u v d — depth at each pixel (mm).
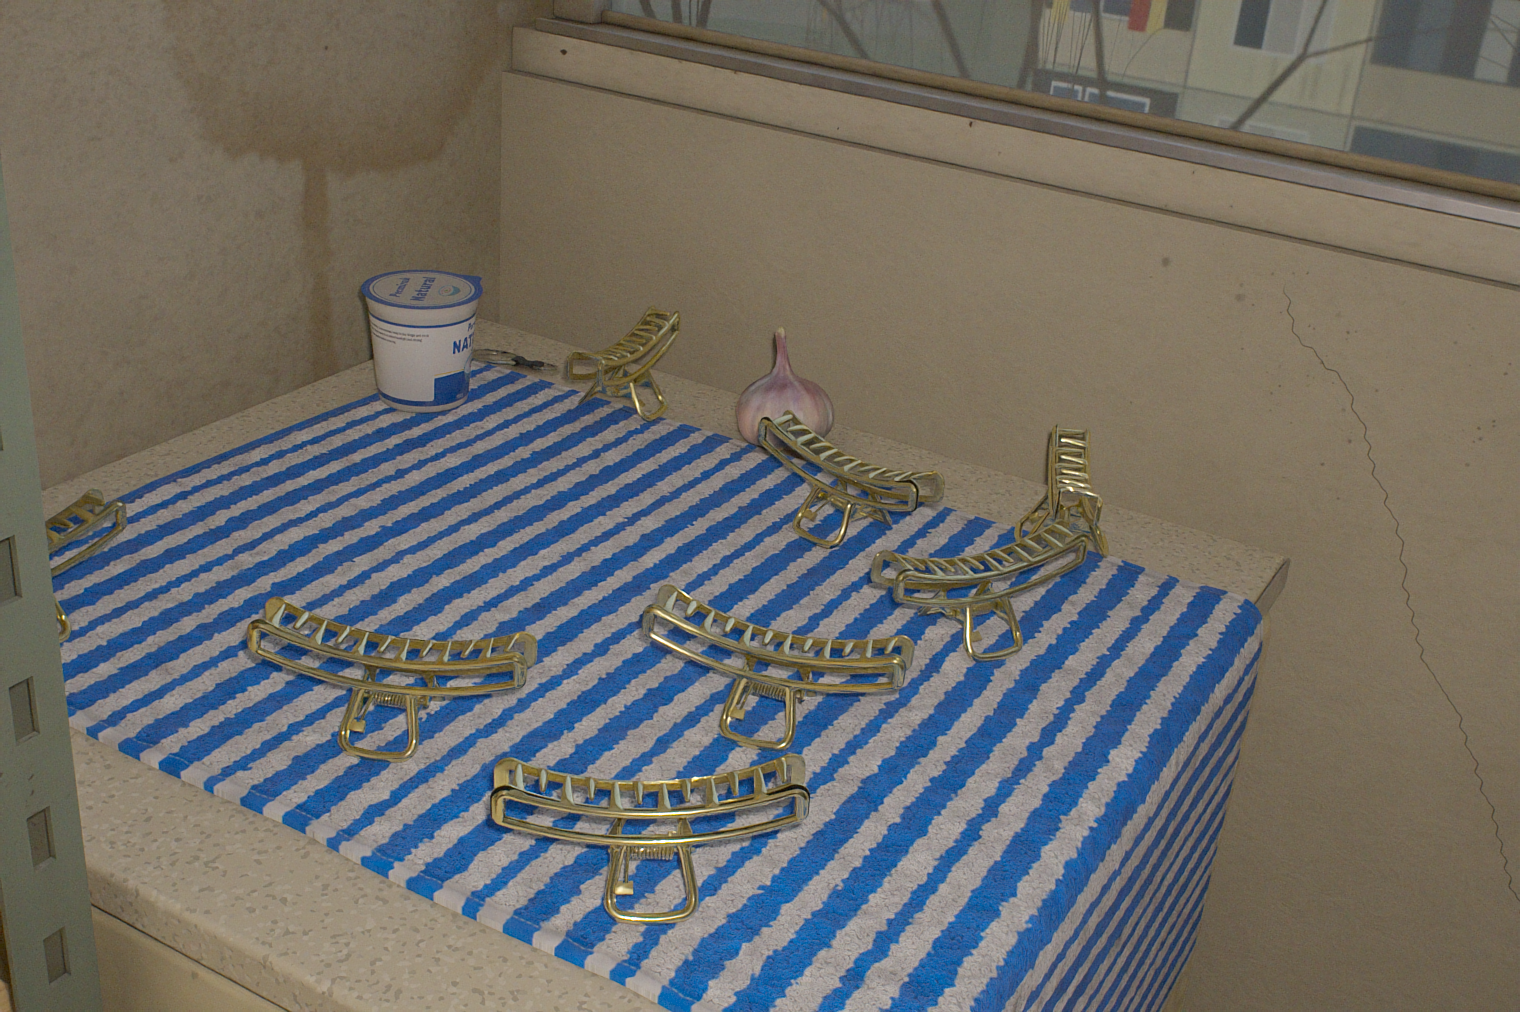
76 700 704
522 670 671
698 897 608
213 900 605
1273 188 933
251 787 660
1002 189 1004
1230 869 1086
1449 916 1021
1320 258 925
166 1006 629
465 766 682
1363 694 999
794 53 1114
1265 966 1098
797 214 1080
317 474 909
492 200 1188
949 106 1011
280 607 683
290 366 1060
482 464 936
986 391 1056
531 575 828
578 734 709
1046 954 635
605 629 787
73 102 867
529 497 904
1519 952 1006
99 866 618
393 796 662
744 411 975
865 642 710
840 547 882
